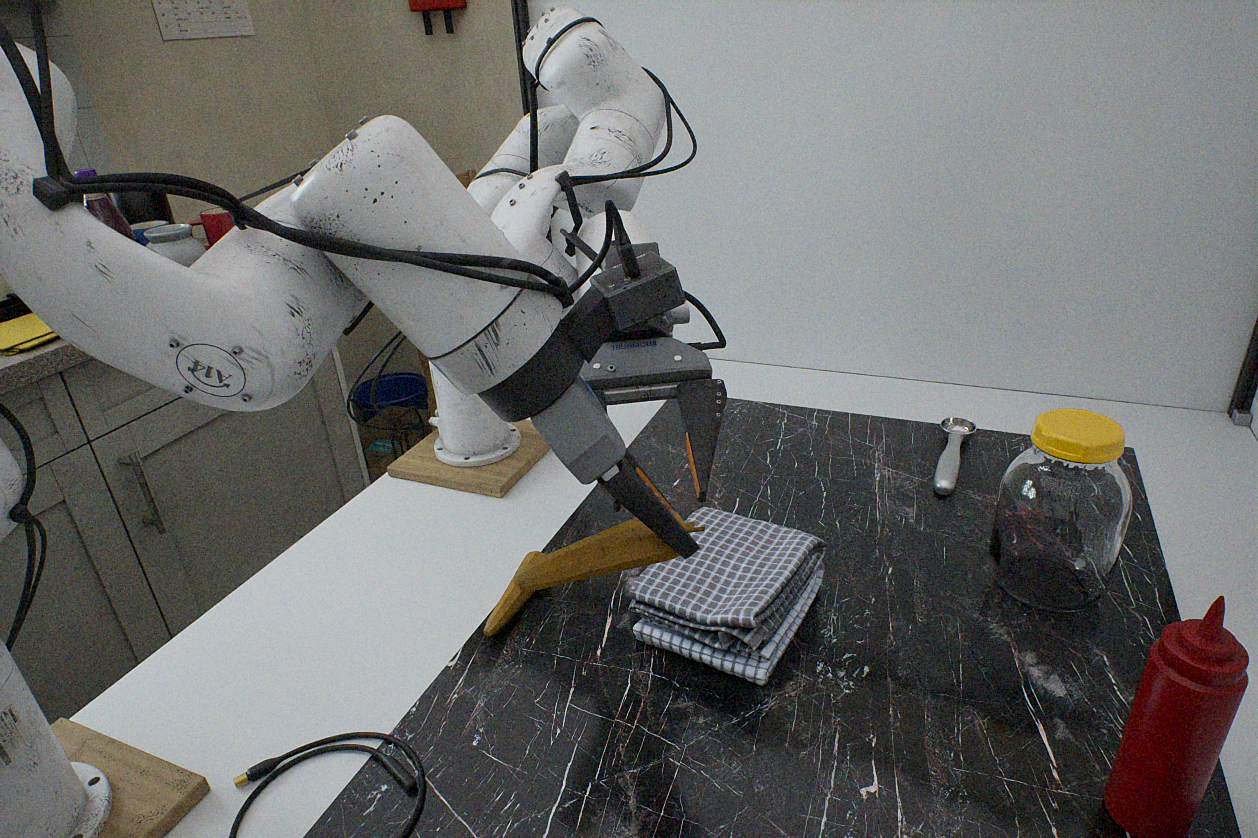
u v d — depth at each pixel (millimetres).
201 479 1575
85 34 1806
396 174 360
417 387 2776
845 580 859
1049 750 652
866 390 1277
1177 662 515
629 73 810
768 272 1319
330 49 2382
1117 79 1020
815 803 622
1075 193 1094
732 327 1390
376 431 2420
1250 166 1005
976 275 1192
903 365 1298
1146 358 1150
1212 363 1119
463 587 891
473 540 971
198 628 856
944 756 653
